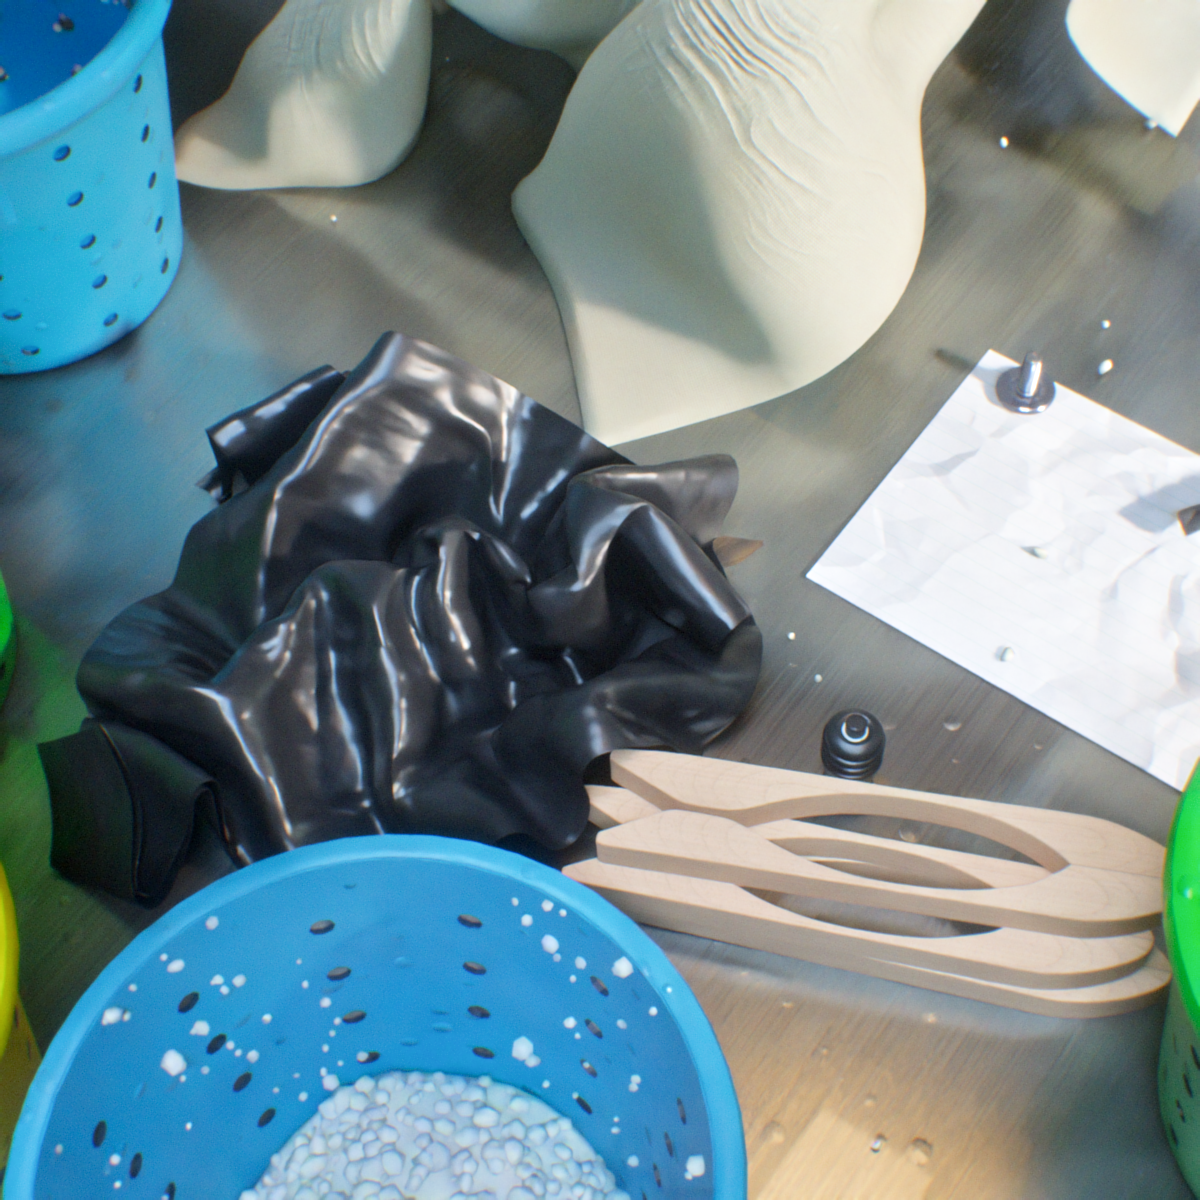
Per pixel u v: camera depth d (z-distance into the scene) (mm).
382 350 751
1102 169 889
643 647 757
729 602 698
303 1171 616
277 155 887
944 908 657
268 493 743
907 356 835
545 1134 621
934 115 910
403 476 761
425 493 771
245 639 752
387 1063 634
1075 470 800
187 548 775
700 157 755
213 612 765
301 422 762
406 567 751
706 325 821
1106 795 722
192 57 946
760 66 728
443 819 688
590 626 712
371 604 704
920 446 808
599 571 700
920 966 670
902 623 762
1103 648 753
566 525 703
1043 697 742
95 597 782
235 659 699
